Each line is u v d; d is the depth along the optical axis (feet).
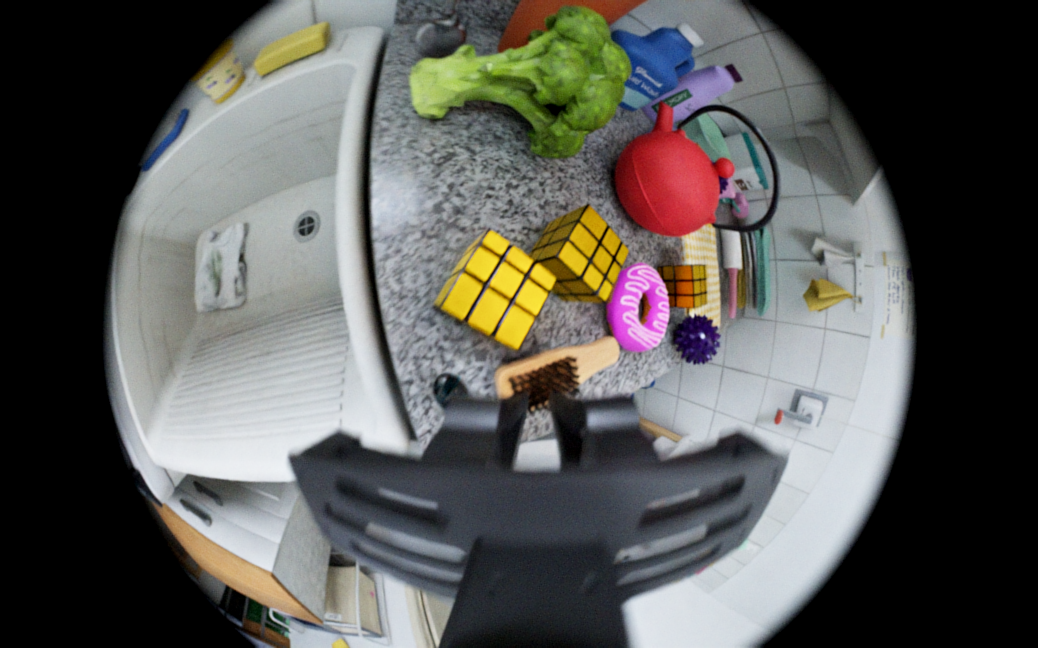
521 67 0.295
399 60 0.382
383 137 0.453
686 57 0.297
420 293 0.569
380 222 0.502
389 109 0.434
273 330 0.862
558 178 0.673
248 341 0.759
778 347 1.362
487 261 0.435
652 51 0.345
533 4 0.213
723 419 2.080
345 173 0.436
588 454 0.213
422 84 0.336
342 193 0.445
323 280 1.197
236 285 0.837
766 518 1.020
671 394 2.940
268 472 0.399
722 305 1.336
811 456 0.722
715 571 1.385
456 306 0.424
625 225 0.808
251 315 0.937
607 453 0.181
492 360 0.666
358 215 0.492
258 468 0.381
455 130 0.527
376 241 0.506
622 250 0.566
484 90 0.391
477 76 0.336
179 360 0.423
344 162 0.426
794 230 0.937
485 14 0.346
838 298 0.541
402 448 0.593
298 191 1.002
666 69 0.408
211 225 0.638
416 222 0.538
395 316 0.551
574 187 0.700
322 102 0.463
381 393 0.556
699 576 1.647
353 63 0.325
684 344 0.900
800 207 0.773
